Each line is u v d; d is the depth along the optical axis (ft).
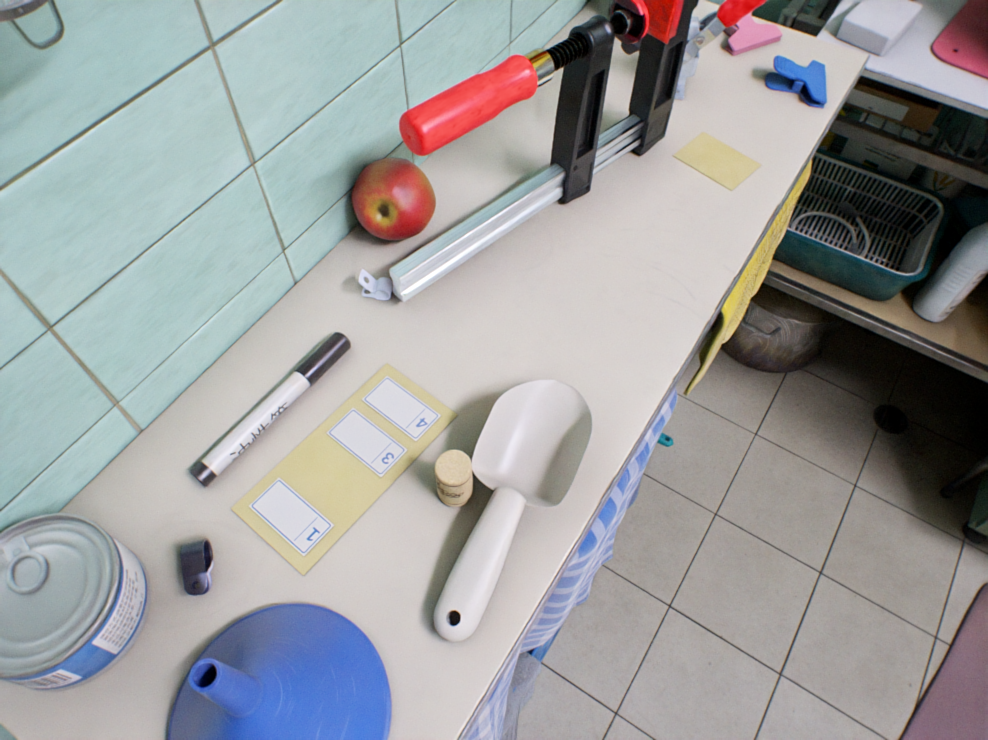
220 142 1.347
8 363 1.187
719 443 4.671
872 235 4.128
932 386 4.922
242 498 1.443
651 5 1.670
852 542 4.306
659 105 1.909
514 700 2.929
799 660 3.933
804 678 3.882
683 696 3.830
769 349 4.743
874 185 4.088
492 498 1.357
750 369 4.993
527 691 3.326
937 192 3.965
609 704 3.807
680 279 1.773
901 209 4.092
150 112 1.186
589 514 1.432
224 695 0.912
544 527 1.417
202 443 1.516
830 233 4.156
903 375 4.971
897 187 4.041
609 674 3.889
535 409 1.490
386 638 1.299
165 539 1.399
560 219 1.885
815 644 3.980
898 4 2.763
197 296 1.491
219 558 1.379
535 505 1.355
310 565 1.368
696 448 4.650
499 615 1.322
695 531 4.339
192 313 1.502
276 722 1.040
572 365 1.630
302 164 1.579
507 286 1.758
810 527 4.357
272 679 1.056
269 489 1.452
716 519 4.382
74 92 1.060
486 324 1.693
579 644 3.975
